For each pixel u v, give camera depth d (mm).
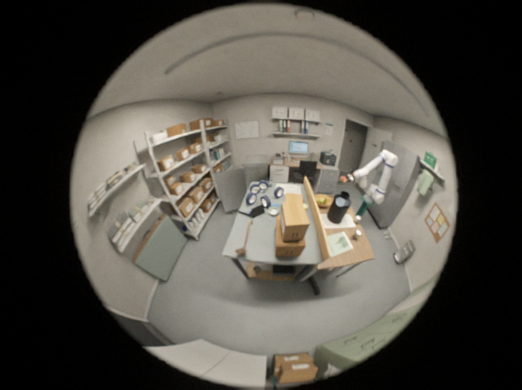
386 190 1358
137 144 699
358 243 769
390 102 459
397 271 631
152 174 1033
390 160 709
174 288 897
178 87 712
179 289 912
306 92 1602
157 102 729
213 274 1223
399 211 1129
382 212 1449
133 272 502
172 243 1273
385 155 787
